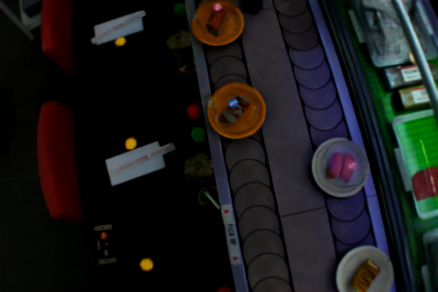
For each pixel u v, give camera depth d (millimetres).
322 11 1052
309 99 951
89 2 1471
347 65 953
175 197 1232
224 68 988
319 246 850
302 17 1018
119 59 1383
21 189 2023
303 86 963
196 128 1135
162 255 1184
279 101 950
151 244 1195
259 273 846
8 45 2303
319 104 946
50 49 1301
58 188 1177
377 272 775
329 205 878
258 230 874
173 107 1316
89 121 1323
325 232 858
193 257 1177
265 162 925
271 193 895
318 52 986
